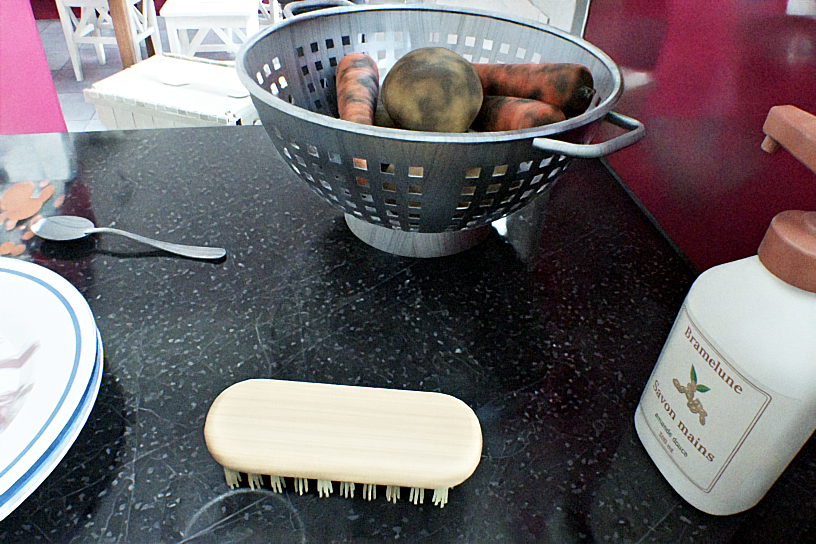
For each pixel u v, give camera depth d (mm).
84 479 263
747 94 343
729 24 353
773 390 212
